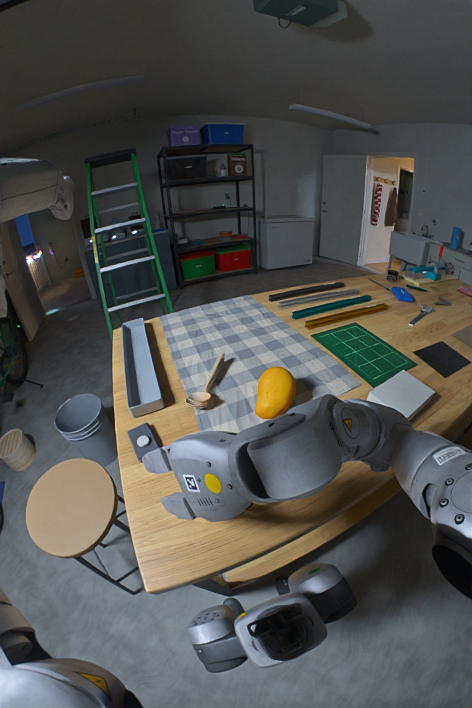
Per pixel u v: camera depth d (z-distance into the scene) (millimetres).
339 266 4224
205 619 327
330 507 328
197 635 288
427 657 433
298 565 905
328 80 1452
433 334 693
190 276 3529
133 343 698
